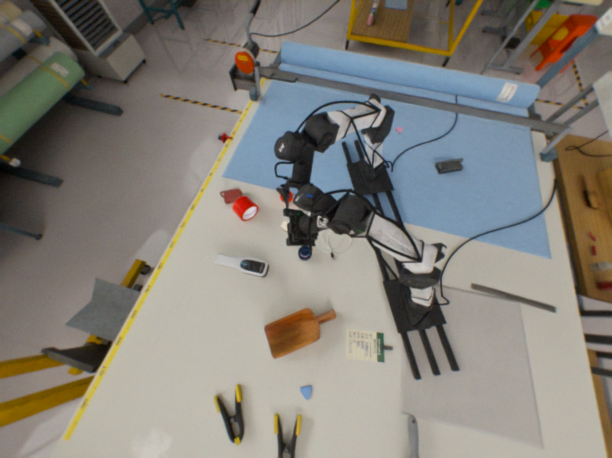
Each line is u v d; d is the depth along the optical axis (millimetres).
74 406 1404
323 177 1093
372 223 439
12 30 1643
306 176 599
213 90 2587
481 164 1130
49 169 2129
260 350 795
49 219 1920
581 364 783
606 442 1211
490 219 1007
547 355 794
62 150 2222
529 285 891
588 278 1131
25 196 2009
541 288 887
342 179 1089
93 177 2095
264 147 1167
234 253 938
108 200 1997
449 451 689
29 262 1769
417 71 1304
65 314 1618
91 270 1746
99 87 2597
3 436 1344
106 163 2161
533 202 1043
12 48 1660
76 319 1335
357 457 682
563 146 1478
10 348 1530
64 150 2222
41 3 1991
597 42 3011
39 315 1614
